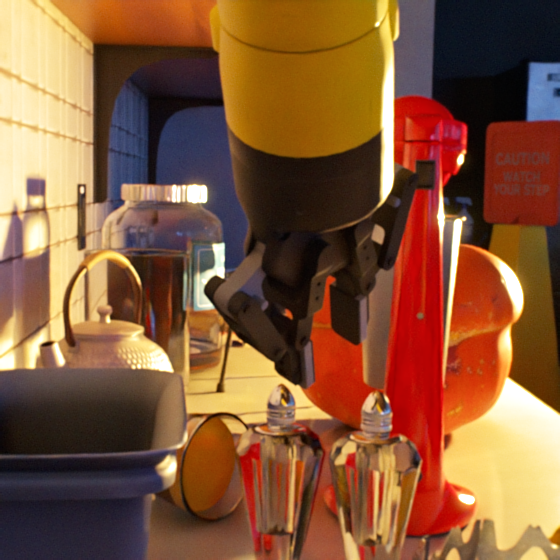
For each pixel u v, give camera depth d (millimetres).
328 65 400
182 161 3233
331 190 442
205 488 799
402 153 765
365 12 393
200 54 1913
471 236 5457
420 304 743
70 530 469
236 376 1383
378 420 602
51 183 1485
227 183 3245
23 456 448
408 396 751
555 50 5769
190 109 3217
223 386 1271
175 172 3236
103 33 1750
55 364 1014
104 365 1038
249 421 1121
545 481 911
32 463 452
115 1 1438
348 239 507
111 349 1054
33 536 469
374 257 528
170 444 491
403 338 748
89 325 1082
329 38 392
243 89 417
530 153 2459
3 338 1193
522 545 599
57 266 1546
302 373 549
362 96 415
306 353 536
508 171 2526
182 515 799
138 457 457
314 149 425
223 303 474
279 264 477
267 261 474
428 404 752
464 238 5452
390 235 541
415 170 733
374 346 797
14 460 449
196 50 1912
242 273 478
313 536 756
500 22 5741
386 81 425
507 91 5464
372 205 461
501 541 753
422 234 738
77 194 1733
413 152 735
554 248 5187
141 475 462
